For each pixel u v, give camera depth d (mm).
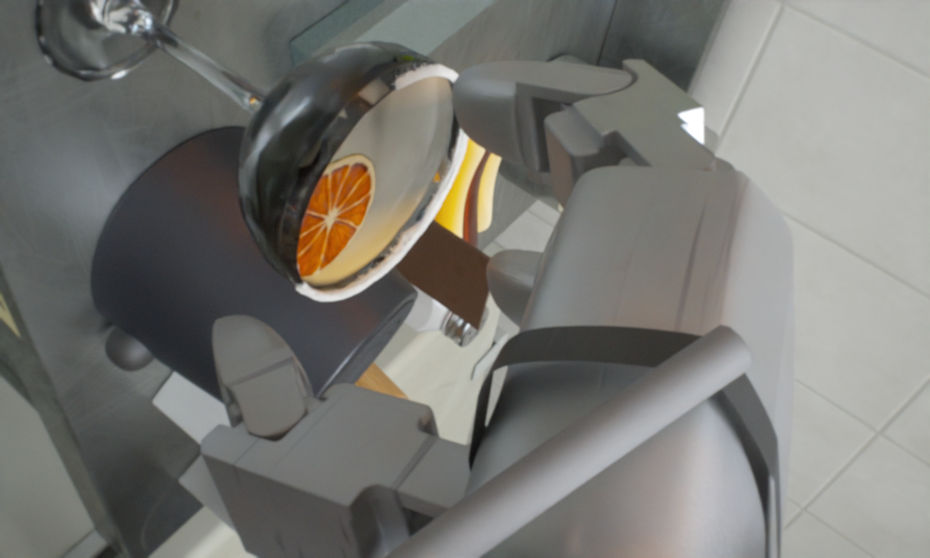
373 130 284
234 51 425
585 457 96
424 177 337
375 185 306
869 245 830
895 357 885
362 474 138
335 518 137
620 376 113
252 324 188
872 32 714
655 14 799
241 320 190
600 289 123
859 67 738
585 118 174
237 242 422
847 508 1055
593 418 98
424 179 338
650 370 112
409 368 921
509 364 113
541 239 1124
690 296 118
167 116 411
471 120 218
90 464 521
